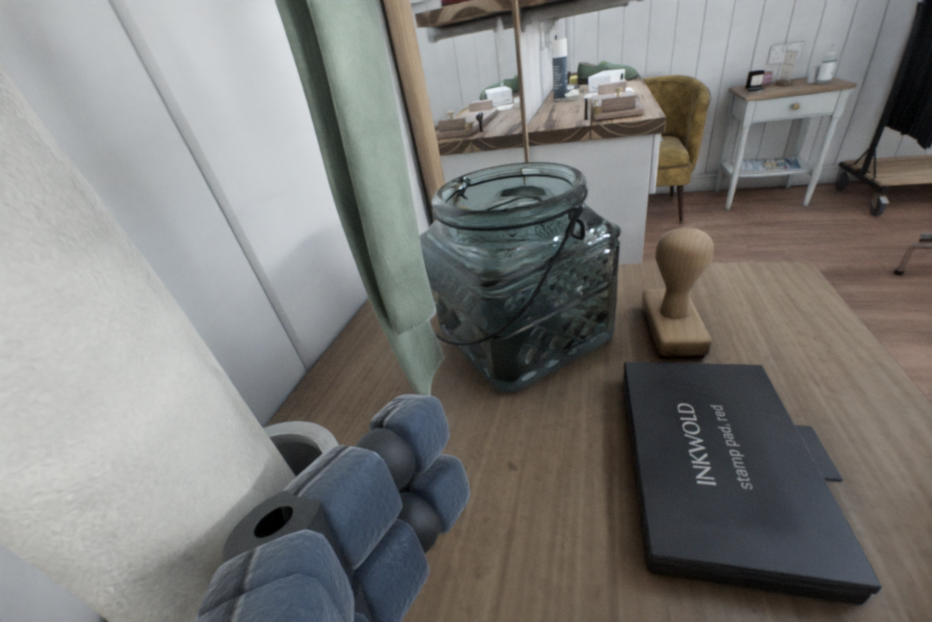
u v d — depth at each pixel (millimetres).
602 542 173
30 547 54
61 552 57
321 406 272
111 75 181
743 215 2312
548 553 173
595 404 236
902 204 2125
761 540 150
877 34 2059
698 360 251
